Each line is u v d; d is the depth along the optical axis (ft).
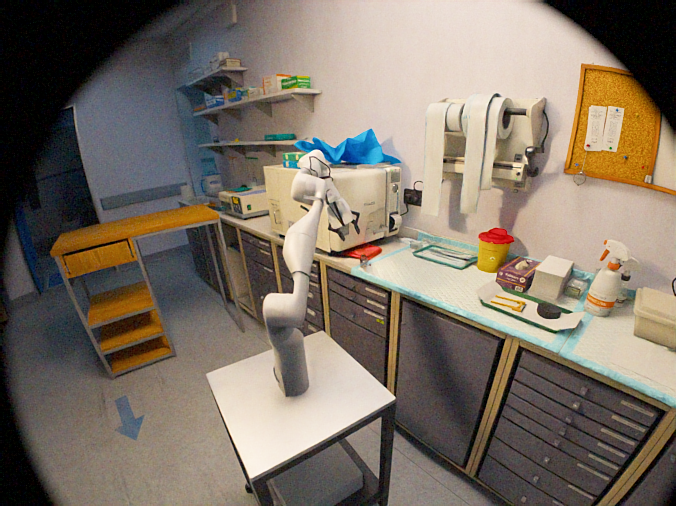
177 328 8.734
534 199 4.141
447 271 4.605
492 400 3.816
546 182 3.944
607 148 3.256
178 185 13.001
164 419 5.901
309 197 3.156
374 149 5.113
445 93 4.421
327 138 6.529
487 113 3.546
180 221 6.456
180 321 9.059
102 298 7.046
